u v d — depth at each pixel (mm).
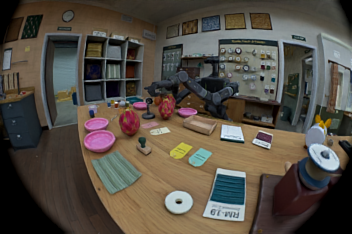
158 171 222
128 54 2427
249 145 320
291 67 2283
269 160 211
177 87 984
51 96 1274
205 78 1086
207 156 288
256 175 173
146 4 1968
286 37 1151
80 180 495
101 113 540
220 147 333
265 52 1471
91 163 180
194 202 131
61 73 3024
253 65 1659
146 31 2777
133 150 293
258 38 1549
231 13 1778
